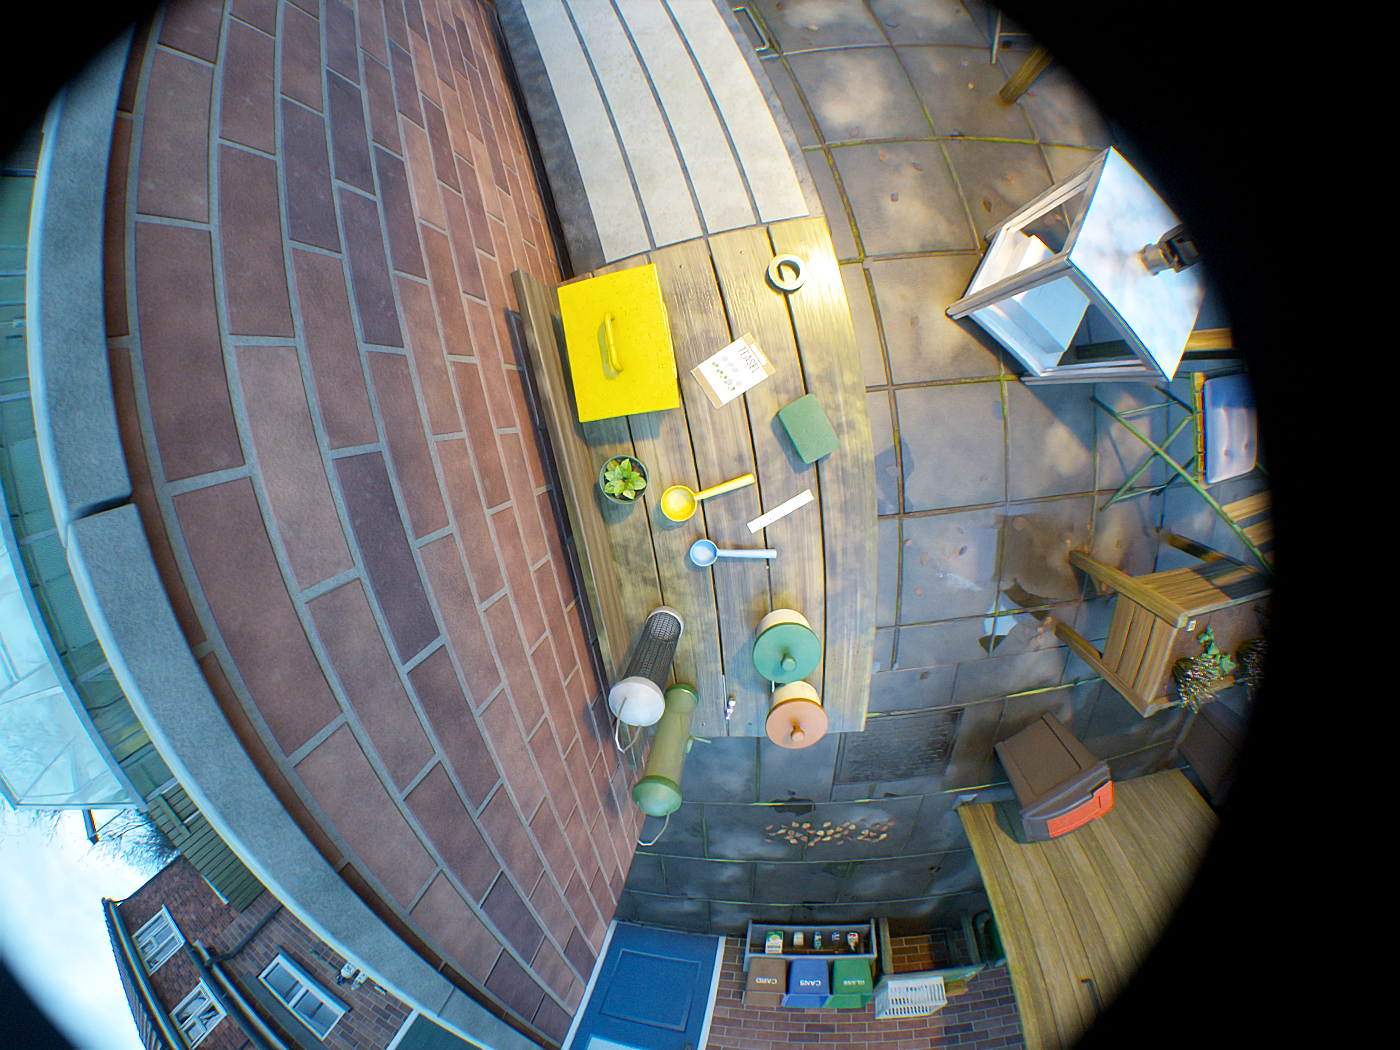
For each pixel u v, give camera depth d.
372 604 0.364
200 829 2.861
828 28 0.591
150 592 0.168
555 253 0.899
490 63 0.637
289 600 0.282
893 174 0.788
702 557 0.696
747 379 0.574
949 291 0.874
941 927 1.661
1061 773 0.864
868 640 0.633
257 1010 1.826
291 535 0.289
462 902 0.388
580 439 0.680
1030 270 0.480
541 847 0.564
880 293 0.979
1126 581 0.638
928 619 1.256
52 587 1.999
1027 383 0.830
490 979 0.389
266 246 0.248
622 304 0.531
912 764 1.446
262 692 0.249
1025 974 0.521
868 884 1.759
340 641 0.323
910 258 0.889
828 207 0.931
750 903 2.148
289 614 0.280
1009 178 0.595
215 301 0.216
